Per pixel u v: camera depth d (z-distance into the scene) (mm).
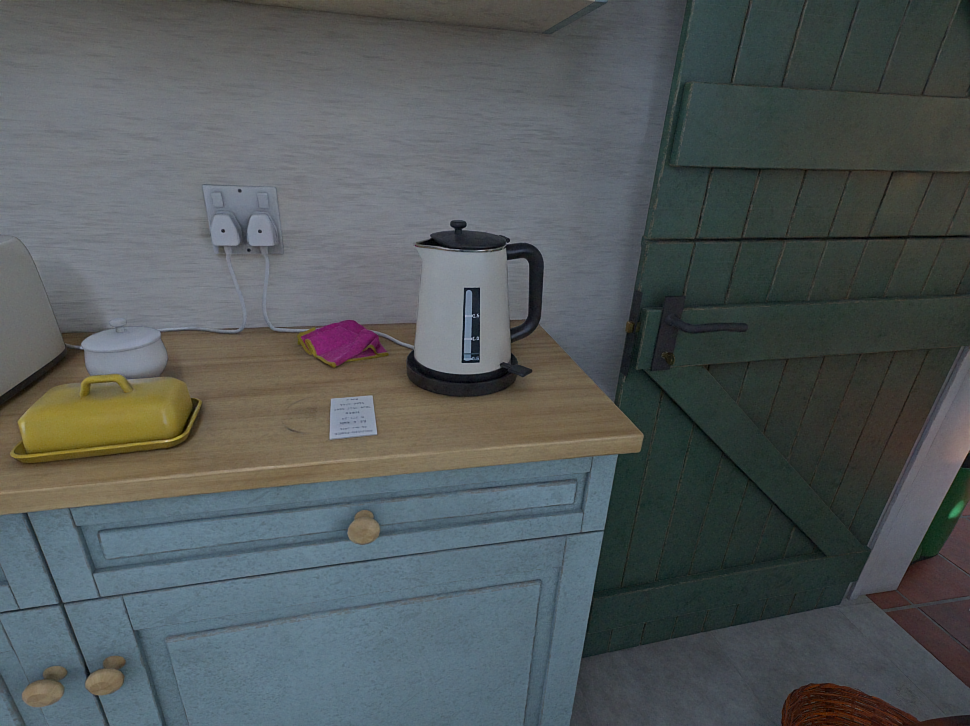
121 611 616
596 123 939
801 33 783
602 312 1106
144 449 571
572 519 716
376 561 670
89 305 885
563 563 748
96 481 524
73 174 804
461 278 679
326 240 922
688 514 1178
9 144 774
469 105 881
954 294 1087
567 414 692
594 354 1146
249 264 911
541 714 892
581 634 824
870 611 1499
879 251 996
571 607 792
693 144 791
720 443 1082
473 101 880
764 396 1082
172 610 632
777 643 1385
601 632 1279
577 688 1243
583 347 1132
